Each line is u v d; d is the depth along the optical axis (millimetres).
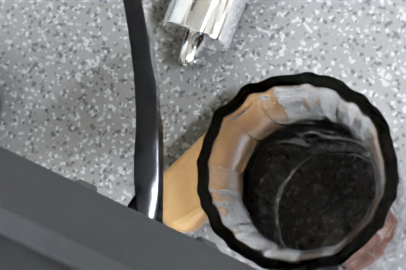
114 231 104
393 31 466
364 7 473
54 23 523
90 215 105
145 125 158
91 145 501
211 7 454
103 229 103
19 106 518
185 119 489
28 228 93
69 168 502
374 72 465
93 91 507
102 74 508
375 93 462
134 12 160
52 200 103
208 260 113
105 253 96
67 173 502
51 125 510
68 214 101
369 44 468
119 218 110
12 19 531
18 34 528
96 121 503
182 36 484
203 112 487
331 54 473
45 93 515
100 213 108
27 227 93
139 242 105
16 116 518
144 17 160
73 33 518
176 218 444
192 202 443
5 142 516
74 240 94
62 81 514
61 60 517
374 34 469
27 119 515
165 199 447
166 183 449
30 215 95
